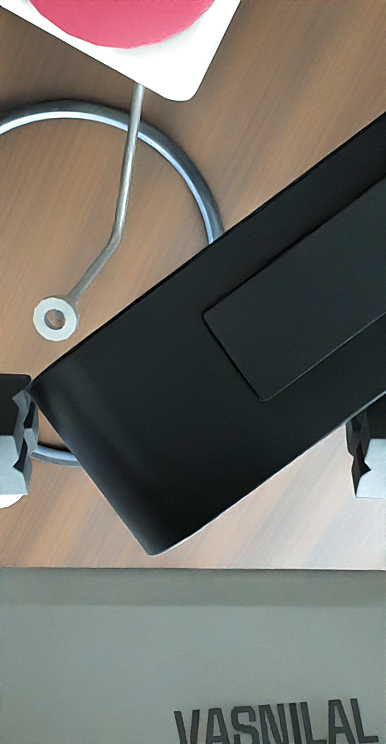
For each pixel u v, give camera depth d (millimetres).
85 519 395
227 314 131
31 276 356
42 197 344
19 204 346
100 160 337
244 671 100
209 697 97
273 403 134
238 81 322
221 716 95
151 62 280
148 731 94
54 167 339
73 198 343
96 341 133
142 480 135
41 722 95
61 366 134
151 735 94
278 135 328
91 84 327
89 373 134
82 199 343
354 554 390
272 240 132
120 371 134
